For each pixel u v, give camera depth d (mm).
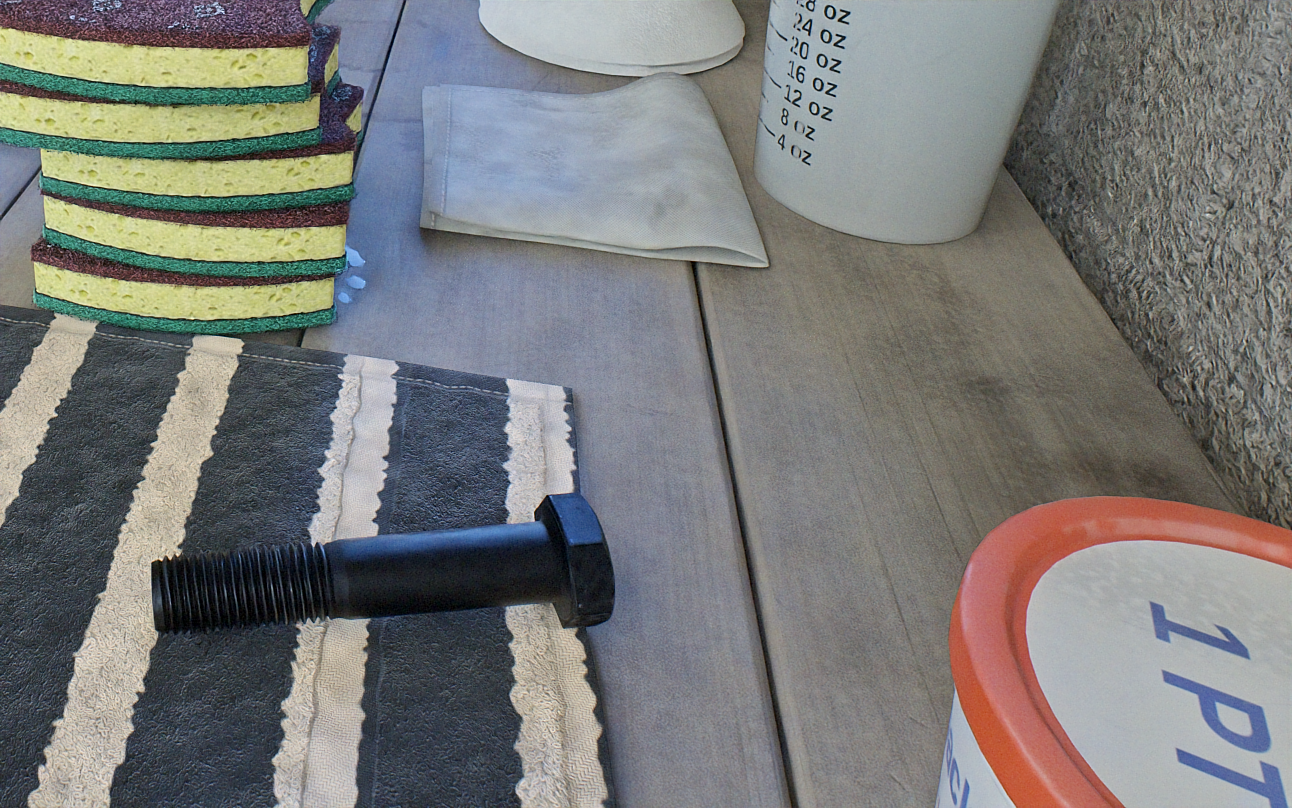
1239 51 417
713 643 311
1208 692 210
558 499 314
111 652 309
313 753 281
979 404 392
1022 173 578
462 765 278
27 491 361
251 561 310
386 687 297
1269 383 386
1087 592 230
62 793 275
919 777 277
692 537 344
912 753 283
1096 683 212
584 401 398
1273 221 391
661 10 626
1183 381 432
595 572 299
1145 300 461
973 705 214
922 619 317
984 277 456
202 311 426
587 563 299
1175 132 452
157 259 422
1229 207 415
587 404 396
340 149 411
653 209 483
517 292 455
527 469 365
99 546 341
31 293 464
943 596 323
